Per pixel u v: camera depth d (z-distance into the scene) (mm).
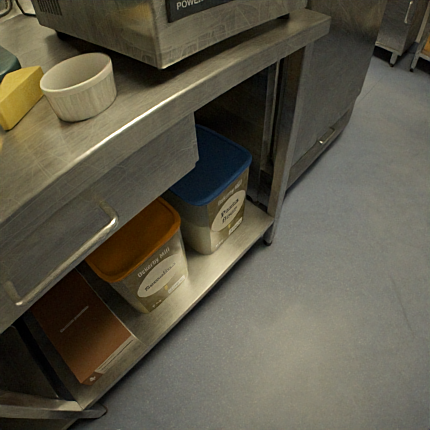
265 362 961
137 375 941
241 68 399
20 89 317
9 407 413
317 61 780
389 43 2023
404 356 926
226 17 357
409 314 1019
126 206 411
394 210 1312
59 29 457
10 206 248
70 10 384
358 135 1630
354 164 1492
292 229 1274
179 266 819
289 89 647
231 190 800
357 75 1156
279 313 1063
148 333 824
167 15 289
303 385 905
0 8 644
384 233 1242
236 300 1100
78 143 294
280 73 794
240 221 1009
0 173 275
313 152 1272
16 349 778
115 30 340
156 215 712
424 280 1096
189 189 756
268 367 950
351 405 849
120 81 365
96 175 310
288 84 640
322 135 1247
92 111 314
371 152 1545
